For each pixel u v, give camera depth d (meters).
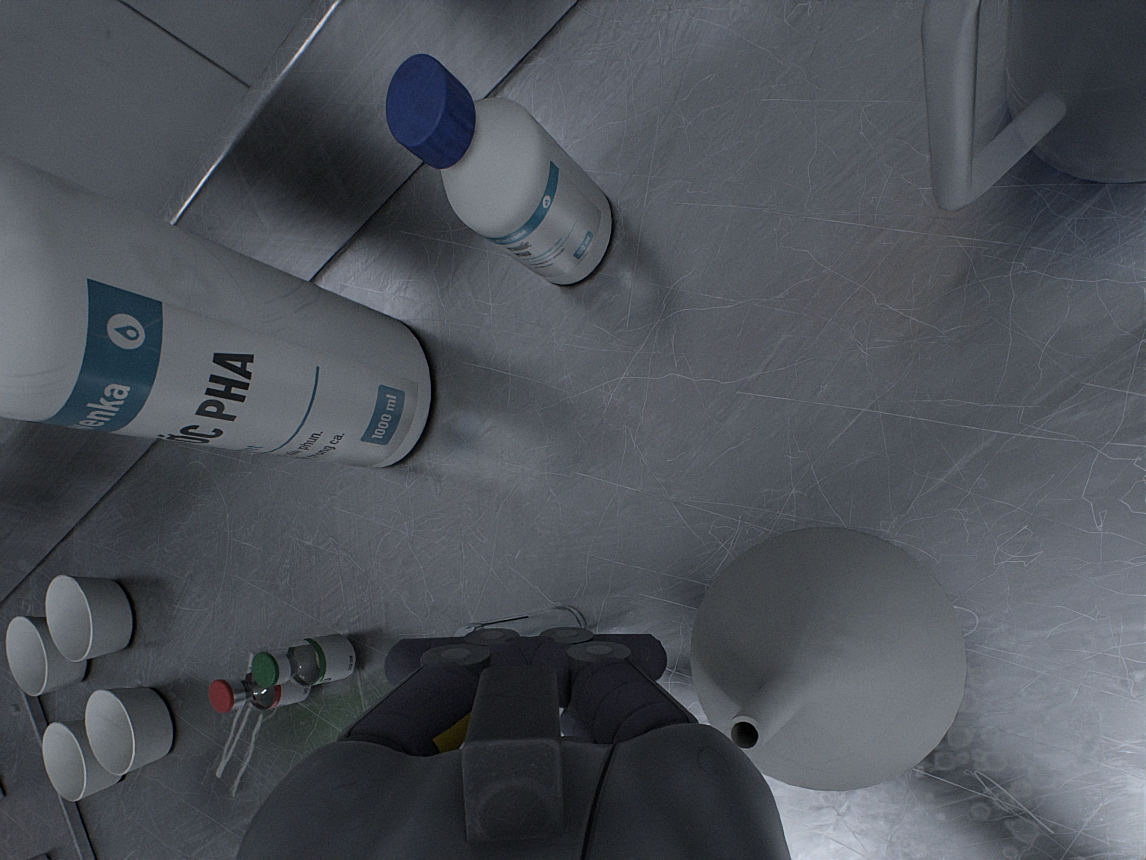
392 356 0.329
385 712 0.150
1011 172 0.230
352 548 0.402
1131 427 0.224
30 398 0.217
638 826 0.105
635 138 0.288
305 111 0.290
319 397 0.296
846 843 0.288
